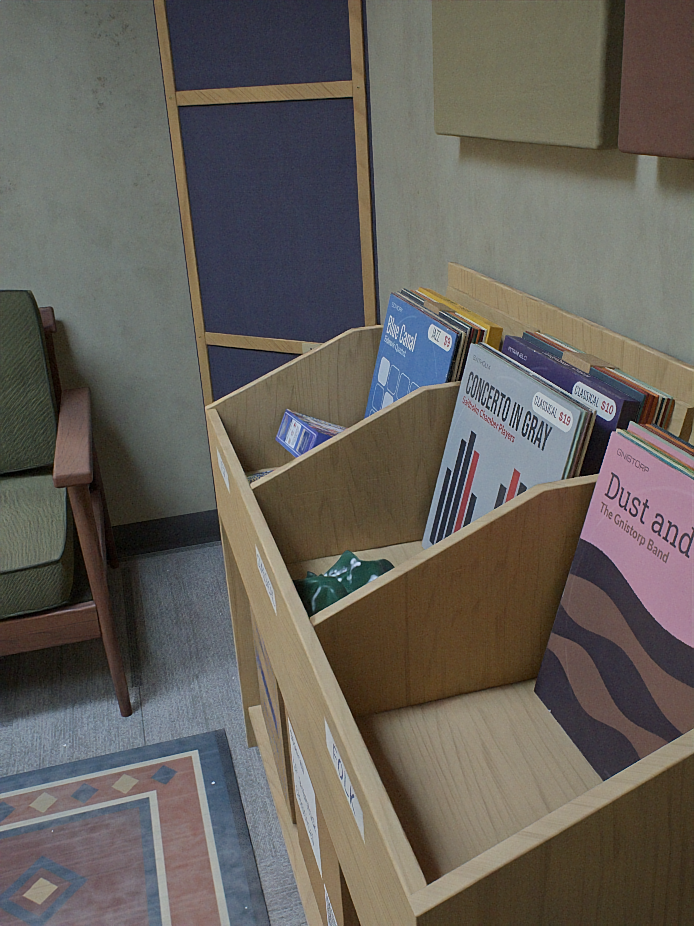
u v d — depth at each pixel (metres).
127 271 2.468
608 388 1.063
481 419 1.236
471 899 0.630
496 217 1.516
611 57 1.047
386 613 0.982
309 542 1.355
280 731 1.506
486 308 1.511
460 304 1.611
